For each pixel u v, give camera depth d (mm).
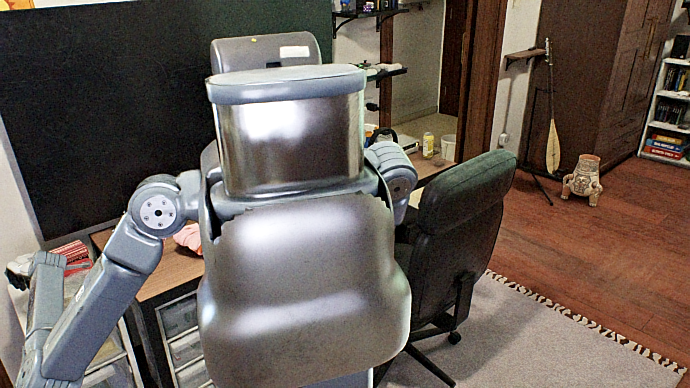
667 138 4035
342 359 881
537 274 2732
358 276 827
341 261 802
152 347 1573
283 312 808
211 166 870
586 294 2562
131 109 1749
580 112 3517
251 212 746
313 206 766
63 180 1683
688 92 3882
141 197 930
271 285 783
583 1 3266
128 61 1682
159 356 1603
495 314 2430
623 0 3081
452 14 4988
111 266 950
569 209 3406
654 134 4096
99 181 1767
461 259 1622
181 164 1960
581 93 3469
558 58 3517
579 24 3332
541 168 3551
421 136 4844
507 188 1648
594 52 3314
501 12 3186
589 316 2407
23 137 1554
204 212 786
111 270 951
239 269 762
